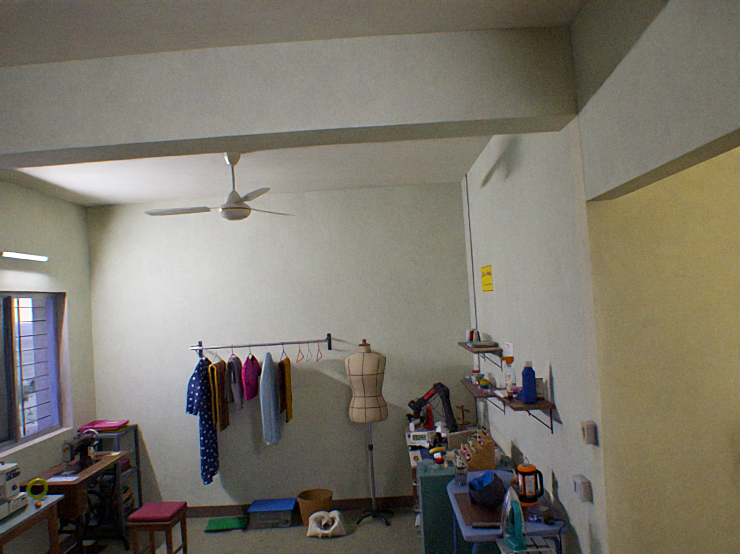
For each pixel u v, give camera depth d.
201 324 5.179
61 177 4.062
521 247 3.195
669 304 2.155
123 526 4.672
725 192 2.171
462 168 4.655
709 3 1.281
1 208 3.971
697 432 2.135
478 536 2.509
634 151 1.733
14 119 2.201
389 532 4.540
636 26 1.651
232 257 5.201
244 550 4.342
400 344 5.156
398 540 4.374
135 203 5.228
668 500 2.125
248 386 4.734
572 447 2.499
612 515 2.125
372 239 5.196
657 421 2.138
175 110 2.197
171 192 4.859
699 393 2.141
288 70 2.199
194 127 2.193
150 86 2.201
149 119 2.196
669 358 2.147
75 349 4.872
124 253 5.211
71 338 4.819
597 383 2.163
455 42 2.198
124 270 5.204
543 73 2.190
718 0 1.245
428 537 3.460
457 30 2.197
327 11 1.990
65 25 1.937
